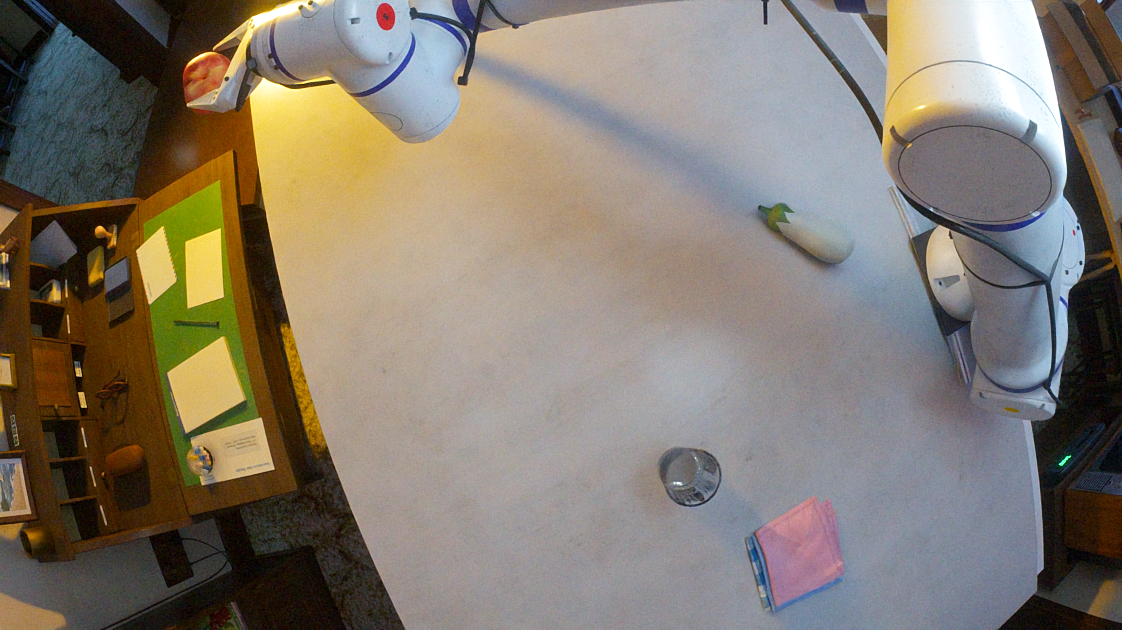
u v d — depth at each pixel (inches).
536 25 34.55
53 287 34.01
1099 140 40.37
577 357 31.54
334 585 62.86
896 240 32.40
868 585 29.33
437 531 30.23
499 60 34.16
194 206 38.74
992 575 28.91
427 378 31.43
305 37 16.14
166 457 35.92
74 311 36.17
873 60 34.38
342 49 16.24
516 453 30.85
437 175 33.06
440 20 19.32
